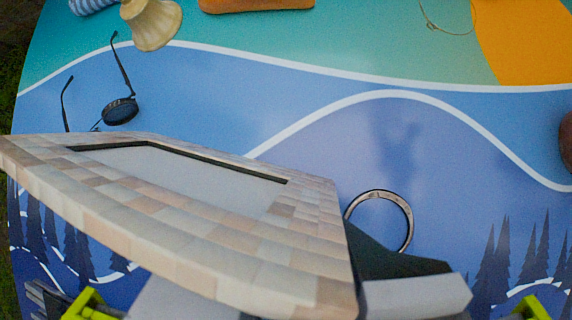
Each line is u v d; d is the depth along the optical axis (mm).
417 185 211
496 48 203
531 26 194
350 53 228
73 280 267
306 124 230
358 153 221
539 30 191
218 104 245
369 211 216
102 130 268
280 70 237
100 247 259
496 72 202
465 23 210
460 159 205
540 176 187
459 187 204
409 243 204
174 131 250
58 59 299
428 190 209
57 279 273
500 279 188
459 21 211
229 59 246
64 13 310
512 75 198
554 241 177
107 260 257
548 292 172
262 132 236
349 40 229
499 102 200
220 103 244
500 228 193
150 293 67
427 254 205
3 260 1432
